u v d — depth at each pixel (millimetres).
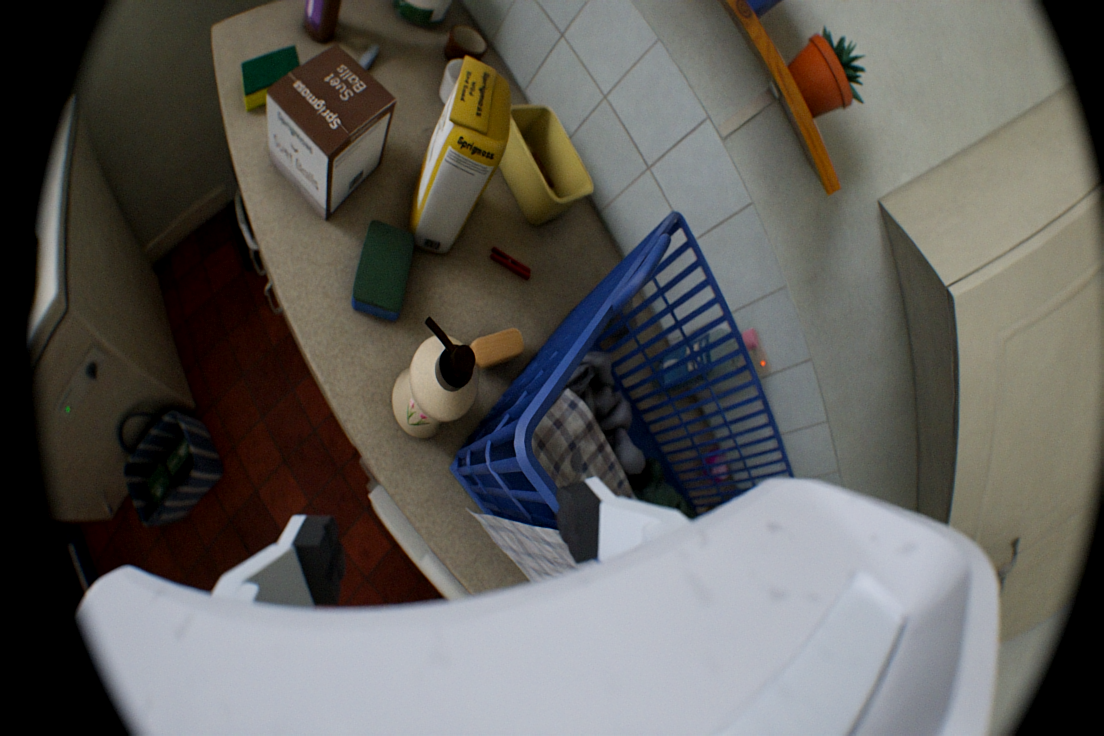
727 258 593
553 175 615
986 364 145
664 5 434
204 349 656
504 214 536
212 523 551
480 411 424
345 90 278
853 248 438
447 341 244
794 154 439
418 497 341
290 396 873
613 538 93
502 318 483
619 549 92
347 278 344
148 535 321
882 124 316
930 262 207
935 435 291
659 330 748
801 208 472
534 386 278
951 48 159
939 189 241
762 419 700
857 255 437
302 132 242
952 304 168
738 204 533
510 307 498
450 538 351
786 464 501
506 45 621
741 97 448
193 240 650
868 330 472
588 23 512
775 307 574
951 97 200
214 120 499
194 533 485
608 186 668
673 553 59
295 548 59
